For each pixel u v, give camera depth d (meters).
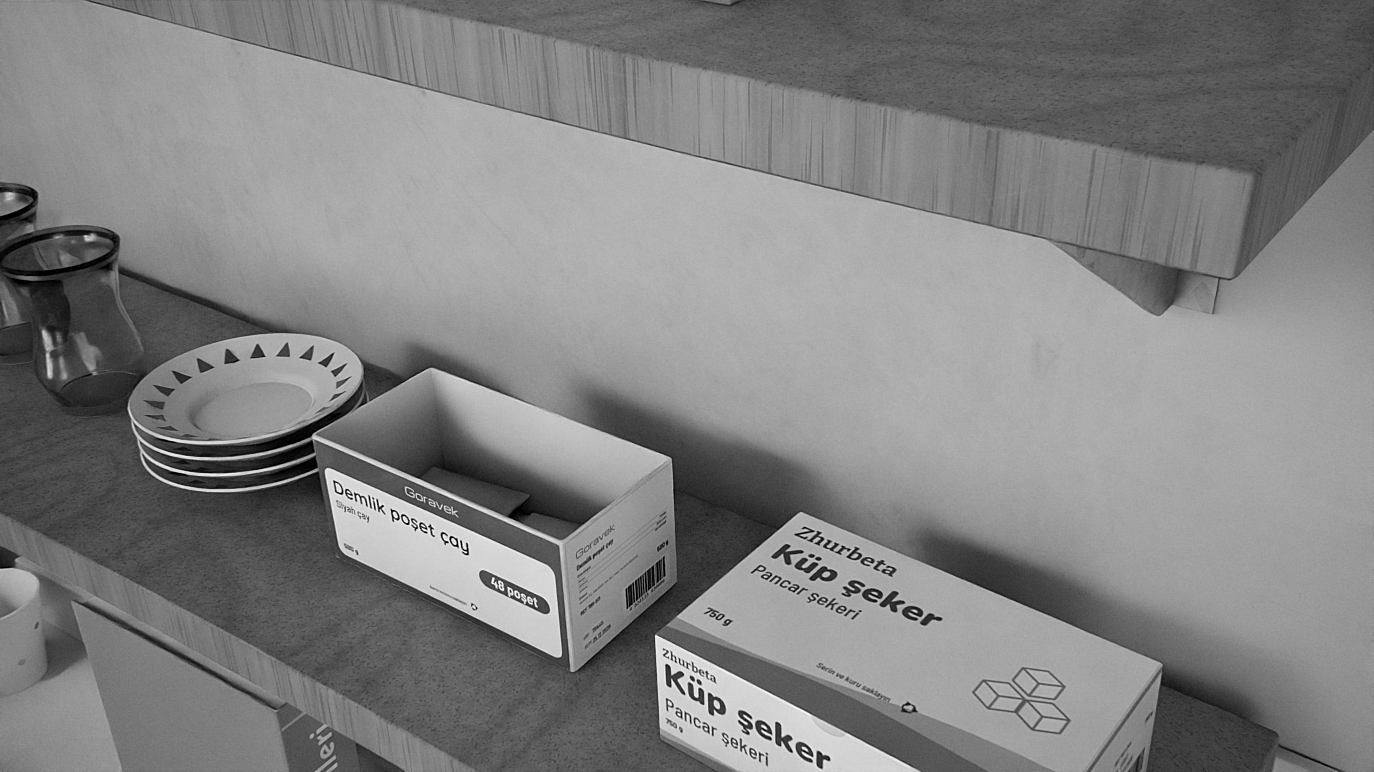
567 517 0.679
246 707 0.798
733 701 0.525
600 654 0.611
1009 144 0.315
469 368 0.804
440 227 0.764
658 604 0.639
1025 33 0.374
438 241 0.771
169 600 0.654
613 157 0.666
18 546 0.723
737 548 0.674
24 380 0.832
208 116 0.845
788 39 0.376
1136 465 0.569
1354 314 0.494
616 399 0.740
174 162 0.887
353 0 0.423
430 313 0.803
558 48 0.383
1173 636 0.596
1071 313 0.556
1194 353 0.534
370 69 0.433
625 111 0.379
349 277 0.834
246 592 0.656
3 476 0.746
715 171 0.632
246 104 0.818
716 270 0.658
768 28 0.385
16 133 0.981
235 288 0.911
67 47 0.898
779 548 0.583
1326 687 0.564
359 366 0.742
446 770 0.569
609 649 0.614
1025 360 0.578
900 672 0.517
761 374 0.670
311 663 0.613
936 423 0.620
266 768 0.817
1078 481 0.589
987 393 0.597
